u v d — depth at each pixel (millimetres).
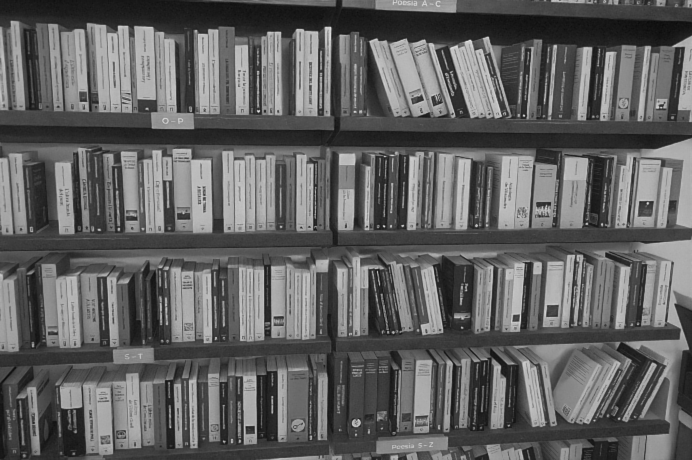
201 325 1746
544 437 1912
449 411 1876
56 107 1562
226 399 1771
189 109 1607
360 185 1794
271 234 1676
